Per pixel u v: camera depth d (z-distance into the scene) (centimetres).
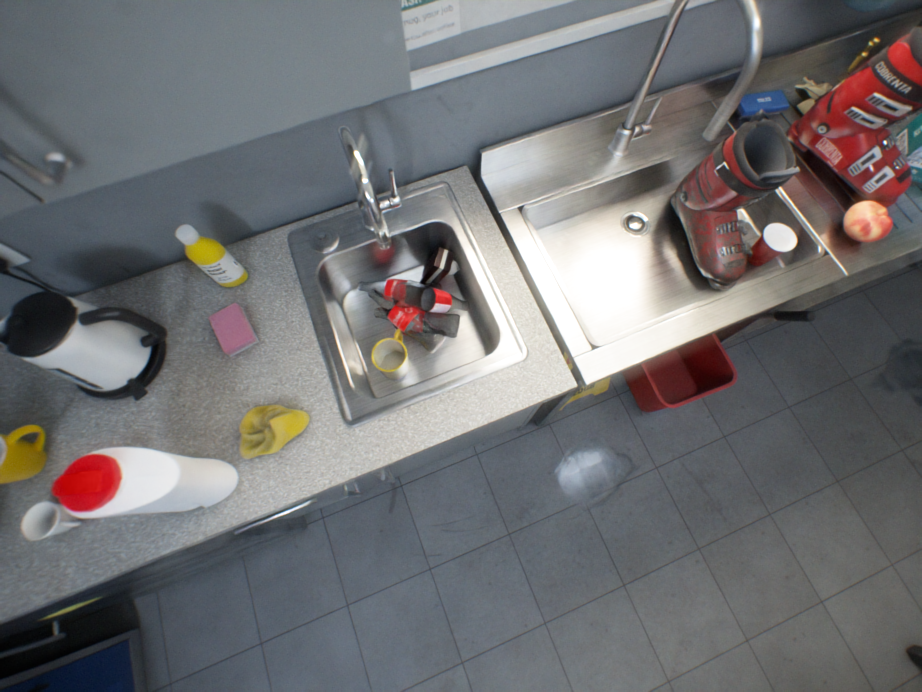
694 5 98.4
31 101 39.0
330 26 43.1
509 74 98.2
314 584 162.6
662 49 94.8
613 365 102.5
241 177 95.1
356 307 121.6
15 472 84.4
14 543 86.3
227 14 38.9
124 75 40.0
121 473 68.3
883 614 158.8
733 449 178.8
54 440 93.0
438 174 118.9
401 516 170.6
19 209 47.3
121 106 42.2
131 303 103.8
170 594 161.6
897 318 198.0
